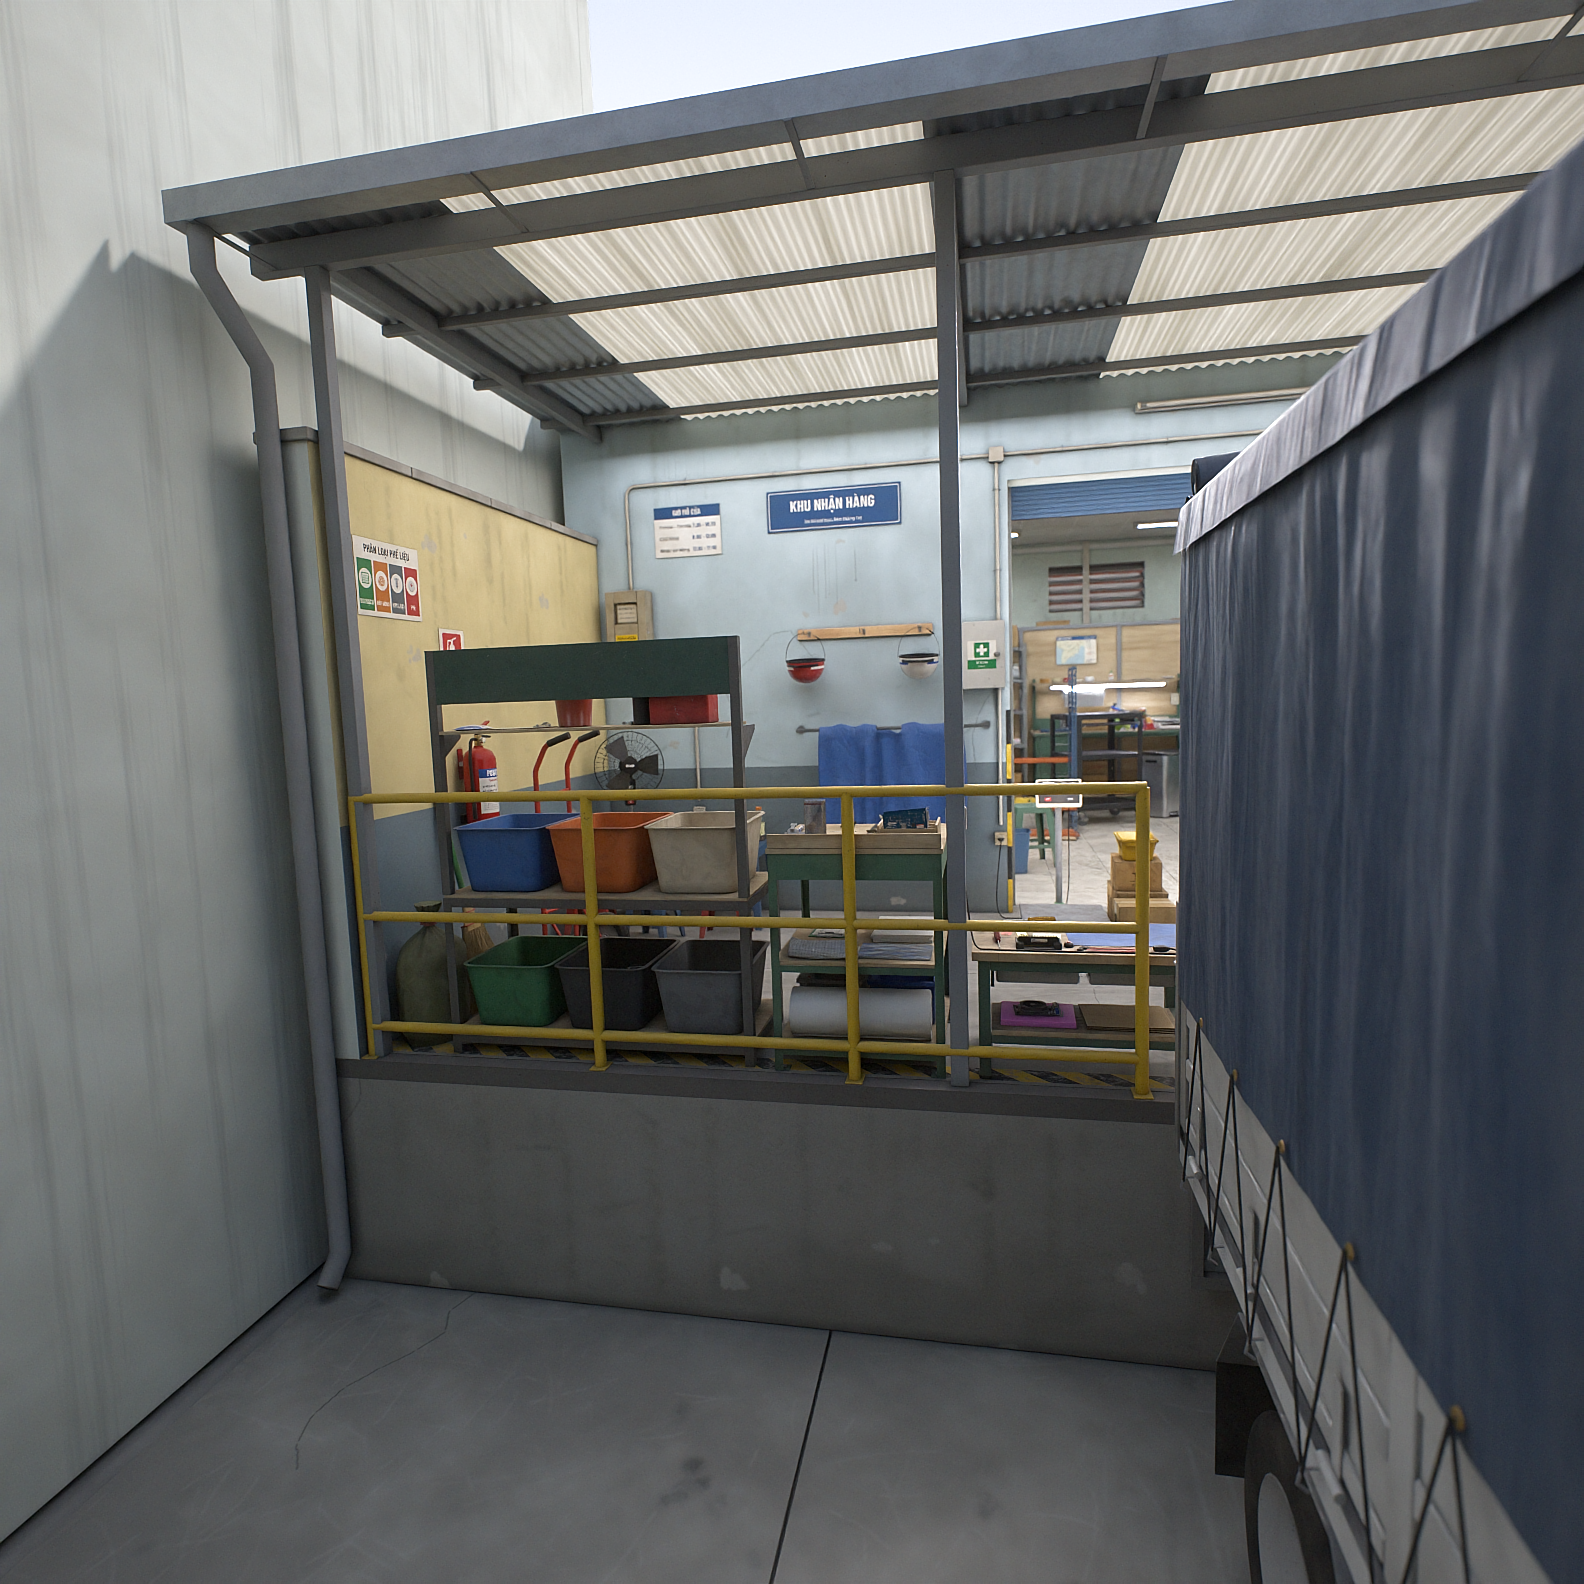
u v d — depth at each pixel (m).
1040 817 7.184
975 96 2.516
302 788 3.426
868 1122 3.187
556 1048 3.627
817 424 5.483
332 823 3.500
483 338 4.297
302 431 3.333
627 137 2.676
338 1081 3.614
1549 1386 0.940
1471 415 1.064
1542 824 0.926
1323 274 3.936
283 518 3.343
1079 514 5.490
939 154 2.845
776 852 3.247
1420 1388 1.258
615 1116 3.383
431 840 4.065
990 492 5.324
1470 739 1.056
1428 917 1.183
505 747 4.703
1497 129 2.942
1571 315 0.884
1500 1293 1.019
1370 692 1.352
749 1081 3.260
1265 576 1.856
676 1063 3.434
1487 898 1.021
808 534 5.562
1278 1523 2.098
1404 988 1.263
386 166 2.834
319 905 3.494
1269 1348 1.946
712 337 4.402
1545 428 0.914
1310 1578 1.768
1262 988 1.917
